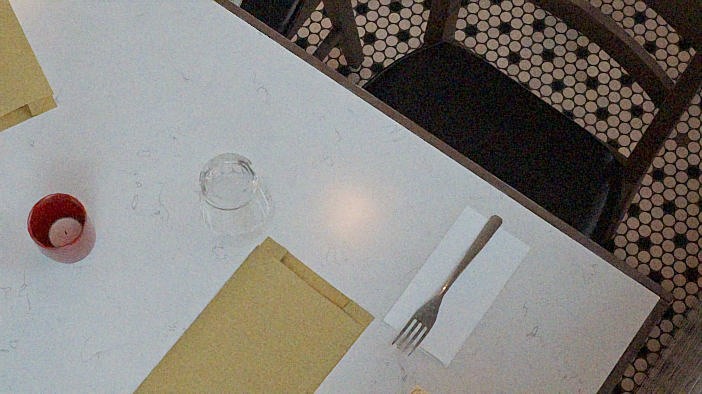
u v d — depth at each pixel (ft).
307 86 4.685
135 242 4.478
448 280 4.409
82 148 4.606
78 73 4.712
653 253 6.999
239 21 4.782
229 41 4.753
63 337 4.360
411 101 5.709
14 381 4.308
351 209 4.514
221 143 4.608
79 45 4.752
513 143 5.637
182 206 4.524
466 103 5.707
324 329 4.346
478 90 5.729
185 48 4.744
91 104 4.667
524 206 4.518
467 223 4.483
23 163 4.587
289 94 4.674
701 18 4.717
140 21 4.786
